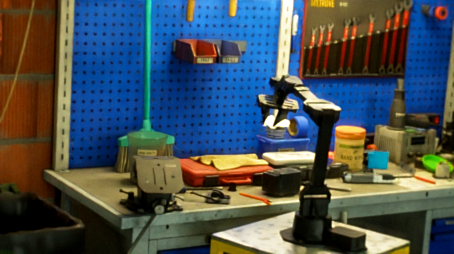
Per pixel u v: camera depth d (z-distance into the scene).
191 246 3.561
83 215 3.829
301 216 3.321
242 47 4.297
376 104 4.741
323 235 3.308
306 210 3.329
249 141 4.416
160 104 4.157
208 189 3.783
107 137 4.115
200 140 4.288
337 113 3.269
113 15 4.026
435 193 4.080
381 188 4.022
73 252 3.268
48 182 4.020
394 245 3.348
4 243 3.128
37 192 4.004
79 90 3.963
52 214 3.463
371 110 4.732
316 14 4.464
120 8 3.985
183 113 4.221
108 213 3.462
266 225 3.487
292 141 4.281
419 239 4.151
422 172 4.358
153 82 4.122
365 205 3.931
